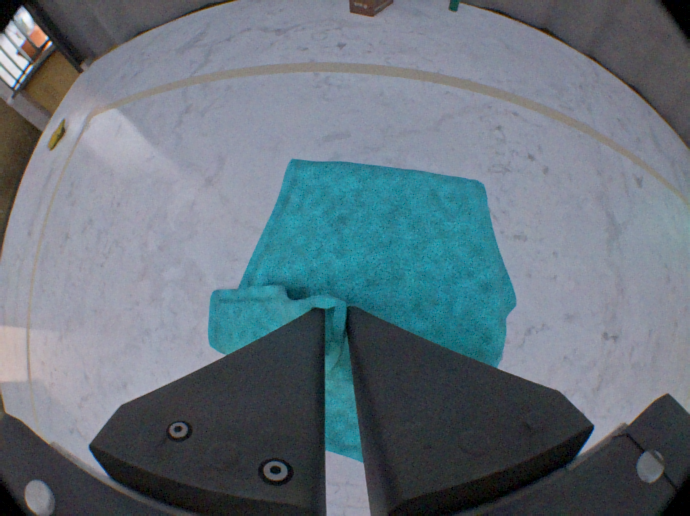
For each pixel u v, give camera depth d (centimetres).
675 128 19.9
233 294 17.5
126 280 19.2
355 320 8.6
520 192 18.8
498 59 22.7
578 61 23.4
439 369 5.0
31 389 16.8
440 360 5.5
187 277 18.9
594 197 18.2
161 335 18.0
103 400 16.8
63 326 18.7
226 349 16.5
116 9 23.3
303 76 22.8
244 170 20.6
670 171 18.3
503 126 20.3
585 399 14.4
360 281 15.9
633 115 20.8
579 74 22.5
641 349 14.3
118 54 31.9
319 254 16.7
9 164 132.3
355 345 7.0
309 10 26.6
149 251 19.7
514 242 17.9
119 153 23.0
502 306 14.1
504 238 18.0
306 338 7.0
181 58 26.4
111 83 28.3
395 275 15.9
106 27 26.4
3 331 19.5
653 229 16.8
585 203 18.2
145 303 18.7
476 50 23.1
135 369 17.4
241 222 19.5
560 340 15.9
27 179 27.1
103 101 27.0
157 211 20.5
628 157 19.1
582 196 18.3
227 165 20.8
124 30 30.4
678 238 16.0
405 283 15.8
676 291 14.6
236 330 16.6
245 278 18.1
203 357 17.5
